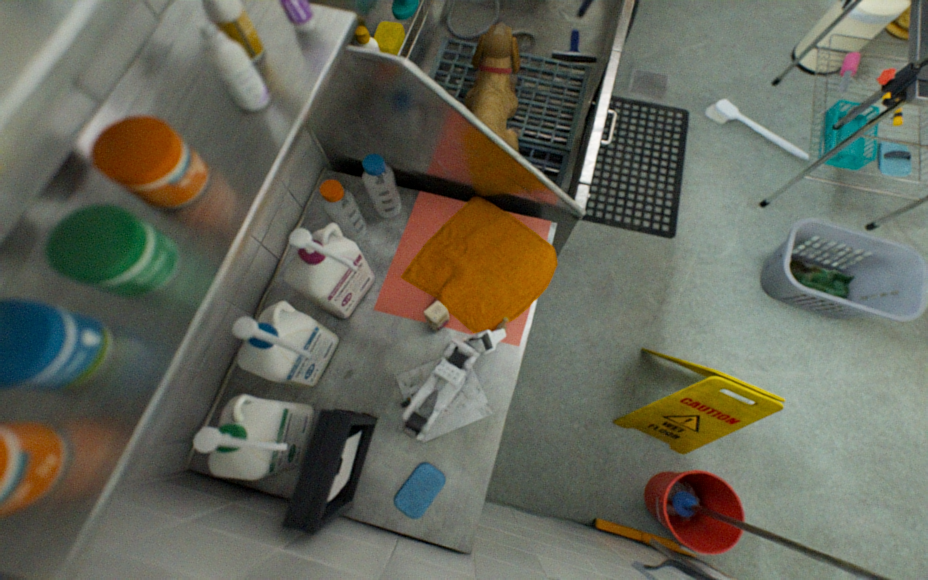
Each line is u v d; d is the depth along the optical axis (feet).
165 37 2.005
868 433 5.934
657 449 5.858
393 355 3.317
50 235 1.468
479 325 3.384
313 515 2.266
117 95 1.864
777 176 7.211
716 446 5.871
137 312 1.634
